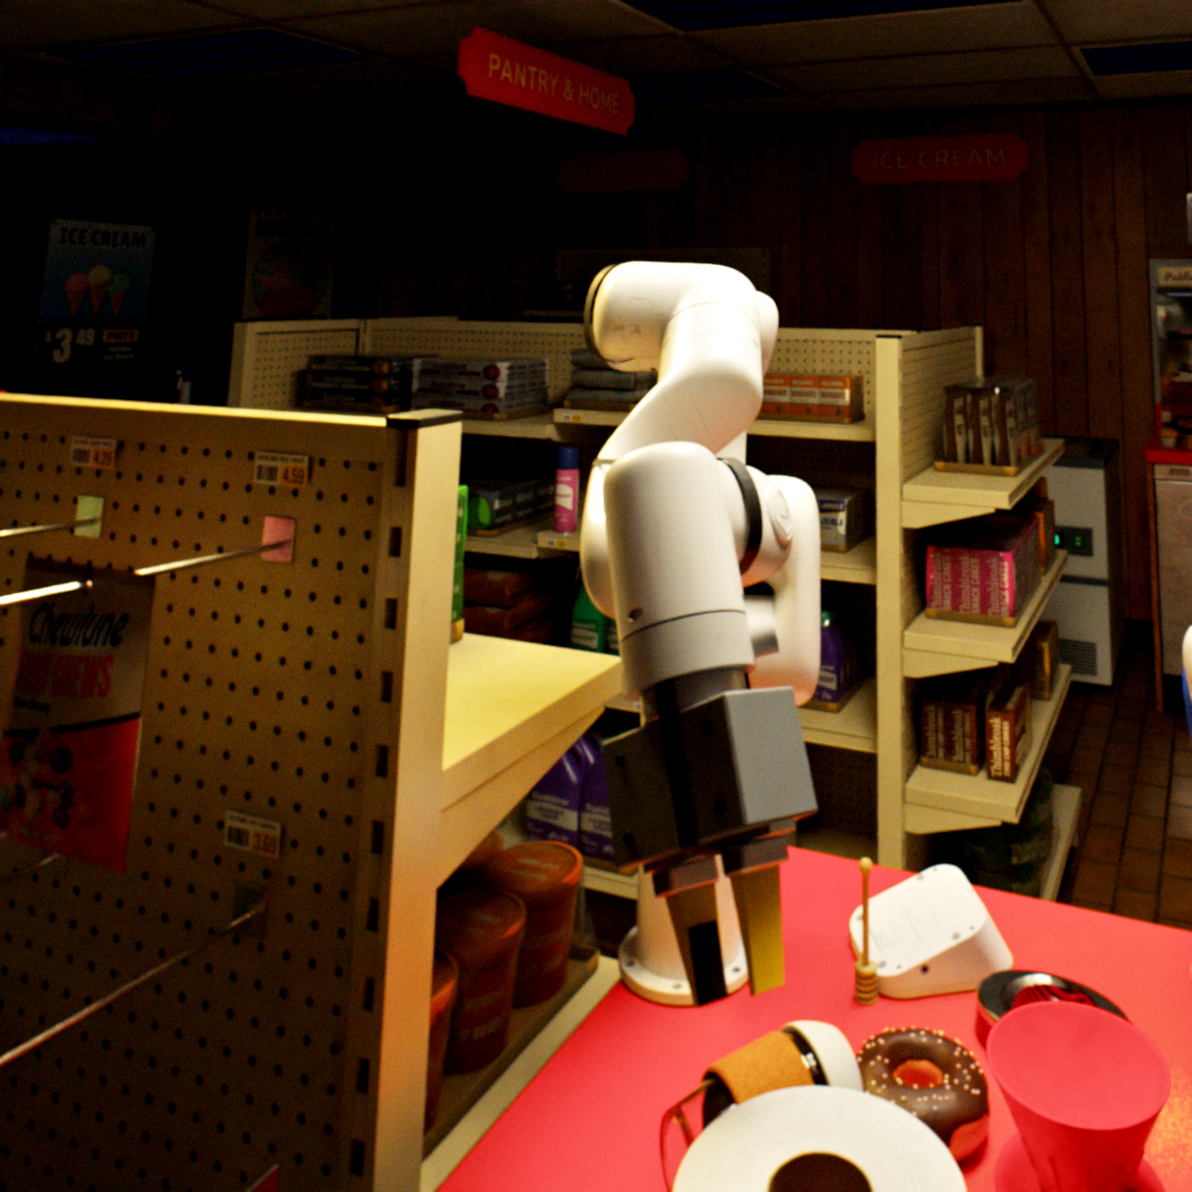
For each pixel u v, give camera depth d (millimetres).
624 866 563
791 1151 468
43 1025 869
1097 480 3985
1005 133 5006
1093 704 3836
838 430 2497
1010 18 3419
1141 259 4718
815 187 5334
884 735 2212
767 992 926
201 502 888
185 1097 808
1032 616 2404
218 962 815
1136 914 2545
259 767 828
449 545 829
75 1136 841
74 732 671
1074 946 994
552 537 2676
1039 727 2500
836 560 2441
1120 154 4816
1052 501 2875
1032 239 4905
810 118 5379
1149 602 4506
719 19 3426
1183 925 2503
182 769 855
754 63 4136
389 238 5910
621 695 2522
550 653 1104
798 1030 754
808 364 2854
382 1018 743
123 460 928
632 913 2417
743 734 546
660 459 640
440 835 834
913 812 2189
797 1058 727
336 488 840
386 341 3379
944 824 2164
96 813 662
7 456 982
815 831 2627
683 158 5615
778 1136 476
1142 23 3471
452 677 1034
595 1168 740
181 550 889
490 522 2766
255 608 852
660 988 913
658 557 607
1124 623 4434
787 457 2856
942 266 5040
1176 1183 731
